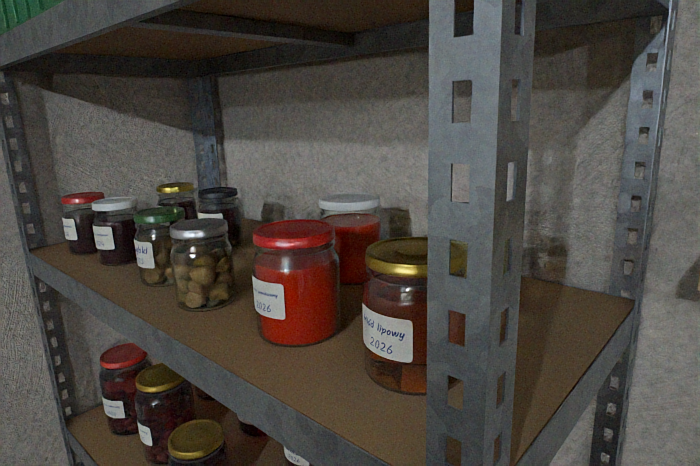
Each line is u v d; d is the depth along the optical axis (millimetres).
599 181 578
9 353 874
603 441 610
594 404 638
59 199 901
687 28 490
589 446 655
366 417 355
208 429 733
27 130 846
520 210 241
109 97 942
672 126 517
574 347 446
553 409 356
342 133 847
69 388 942
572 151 592
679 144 516
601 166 573
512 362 262
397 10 582
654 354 576
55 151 884
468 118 678
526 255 661
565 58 576
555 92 592
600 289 603
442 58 219
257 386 400
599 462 619
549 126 605
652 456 601
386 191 806
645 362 584
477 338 238
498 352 245
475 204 223
